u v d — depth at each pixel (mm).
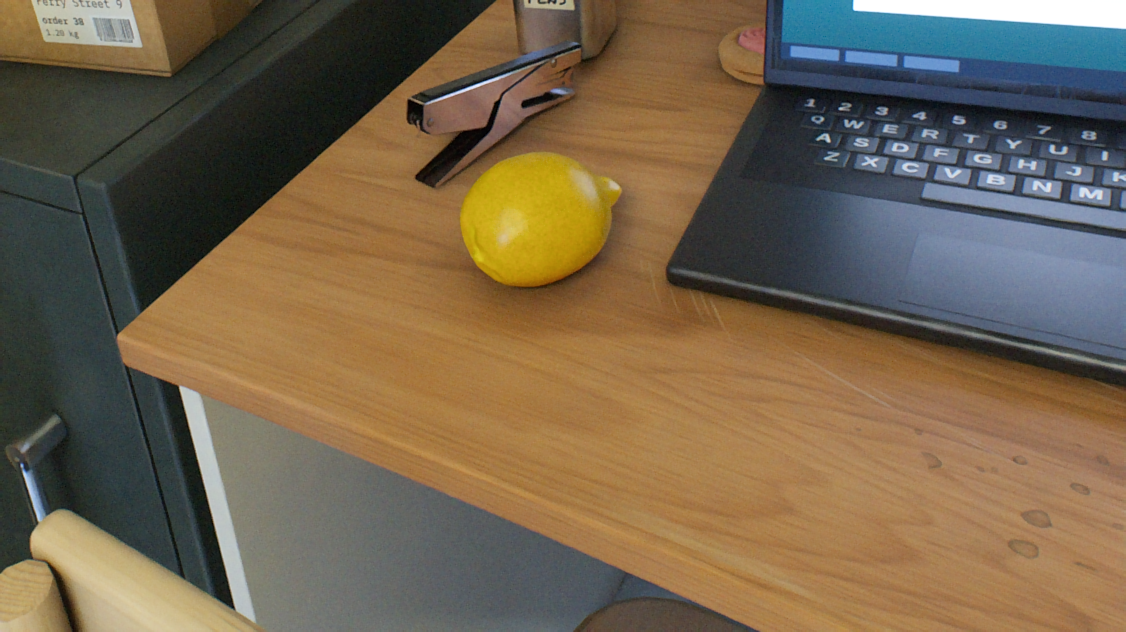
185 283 803
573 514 588
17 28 1008
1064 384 617
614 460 611
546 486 604
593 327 698
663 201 795
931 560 542
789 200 749
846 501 573
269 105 951
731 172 784
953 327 638
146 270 859
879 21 831
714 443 612
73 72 989
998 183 732
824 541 556
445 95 840
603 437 625
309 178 893
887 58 831
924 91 823
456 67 1012
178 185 876
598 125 892
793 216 735
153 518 964
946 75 814
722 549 559
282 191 884
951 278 668
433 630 1081
